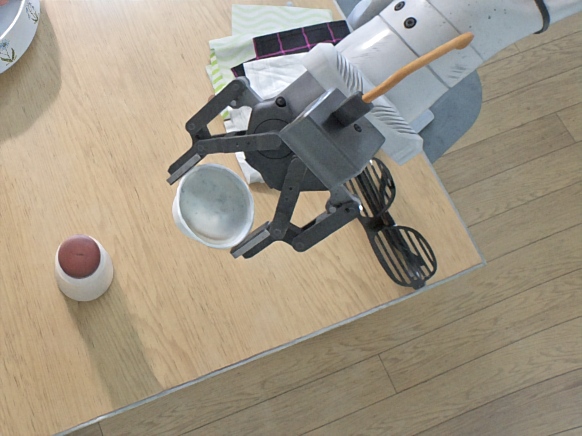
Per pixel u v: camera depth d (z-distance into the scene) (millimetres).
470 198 1352
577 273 1290
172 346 594
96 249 520
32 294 614
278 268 619
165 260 623
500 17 358
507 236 1320
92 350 594
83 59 706
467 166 1377
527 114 1419
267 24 715
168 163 659
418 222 632
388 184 608
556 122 1410
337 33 698
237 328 599
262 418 1205
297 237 458
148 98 687
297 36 696
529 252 1307
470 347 1242
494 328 1254
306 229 473
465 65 378
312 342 1253
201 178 501
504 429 1188
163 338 597
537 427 1190
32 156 665
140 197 647
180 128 673
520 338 1246
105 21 723
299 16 717
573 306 1267
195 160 481
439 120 1099
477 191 1357
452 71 379
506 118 1416
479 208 1343
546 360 1231
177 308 606
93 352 594
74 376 586
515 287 1282
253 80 672
